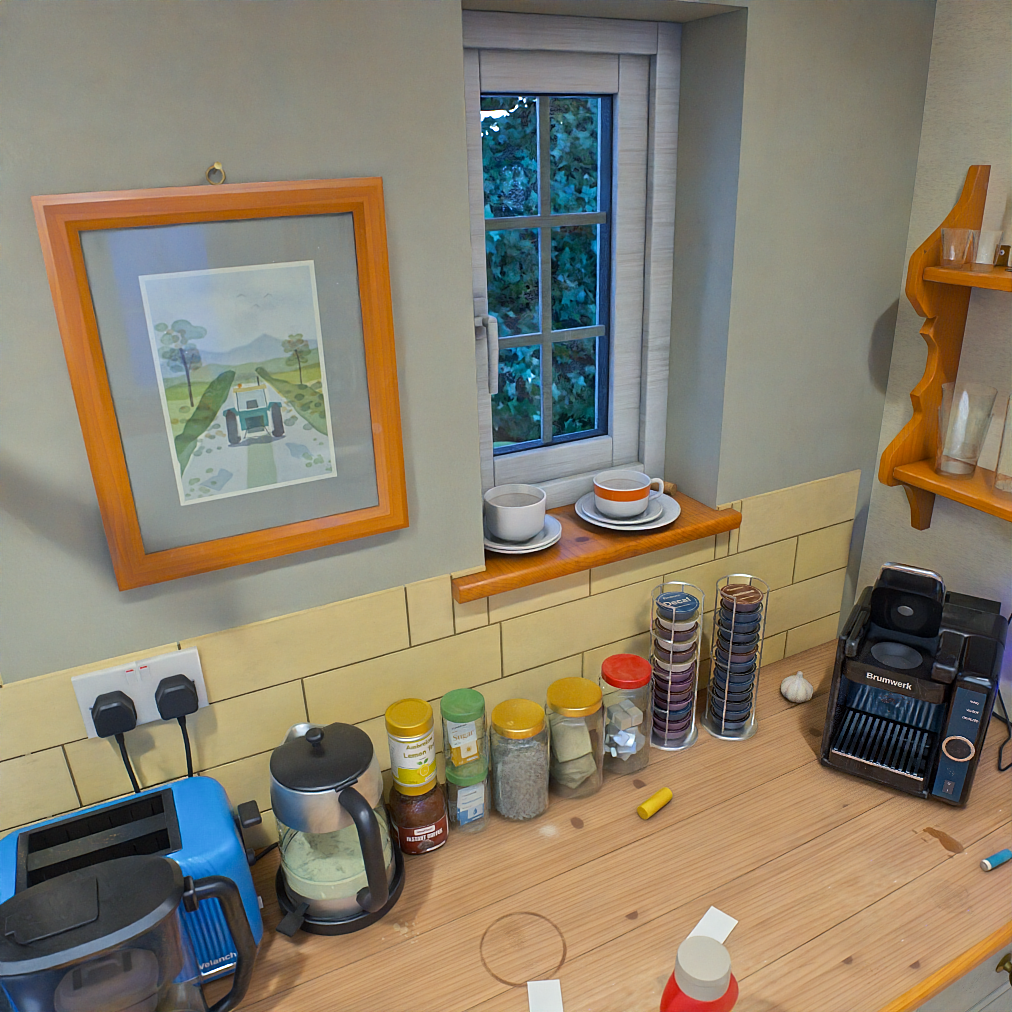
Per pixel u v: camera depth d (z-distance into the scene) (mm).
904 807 1184
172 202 821
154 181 827
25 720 943
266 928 1026
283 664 1075
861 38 1169
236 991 864
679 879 1081
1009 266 1196
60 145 778
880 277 1348
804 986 927
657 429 1420
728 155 1160
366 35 871
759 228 1199
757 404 1315
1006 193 1181
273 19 825
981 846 1107
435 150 947
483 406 1275
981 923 992
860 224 1289
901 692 1161
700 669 1459
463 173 972
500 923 1026
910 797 1202
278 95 852
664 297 1335
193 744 1054
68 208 780
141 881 777
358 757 995
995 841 1114
